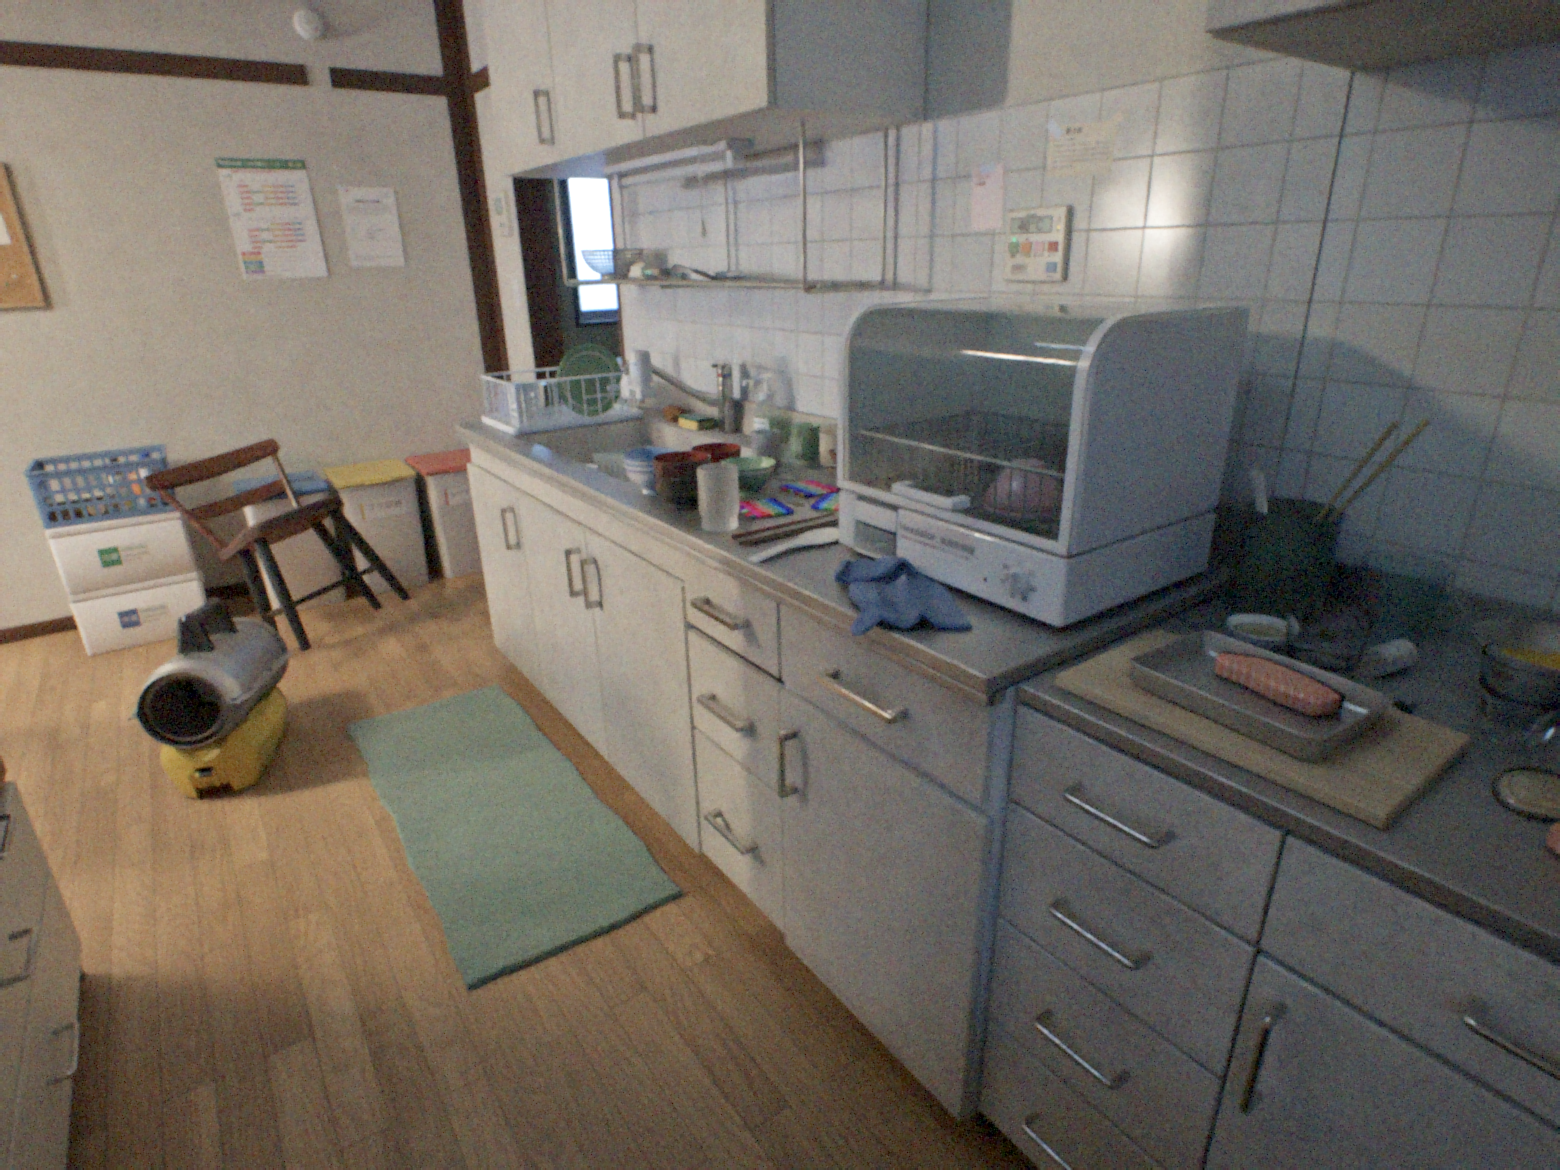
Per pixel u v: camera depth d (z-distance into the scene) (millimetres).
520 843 1984
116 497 2963
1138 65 1257
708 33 1497
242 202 3169
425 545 3930
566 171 2343
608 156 2032
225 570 3488
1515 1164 667
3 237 2814
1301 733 840
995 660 1003
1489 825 729
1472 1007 653
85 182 2903
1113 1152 1036
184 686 2293
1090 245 1381
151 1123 1349
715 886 1847
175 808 2150
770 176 2009
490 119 3362
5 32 2688
